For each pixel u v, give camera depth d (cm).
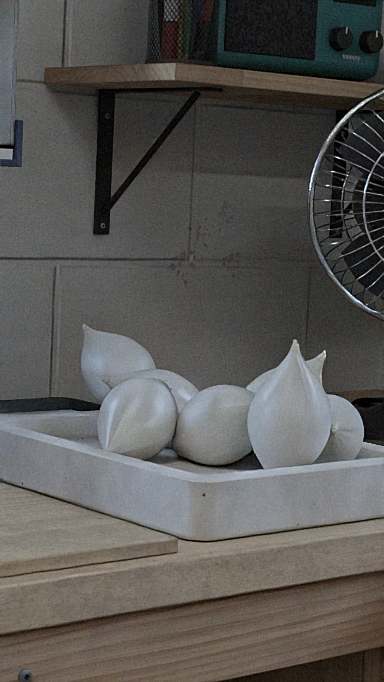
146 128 197.7
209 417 141.4
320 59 194.2
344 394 220.4
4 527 123.4
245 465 146.0
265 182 211.0
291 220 214.7
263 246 212.0
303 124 214.1
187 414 143.1
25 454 143.2
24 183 187.3
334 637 134.1
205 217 205.2
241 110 207.0
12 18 123.3
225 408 141.2
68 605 114.9
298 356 135.5
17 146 124.5
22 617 112.5
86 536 121.7
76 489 137.6
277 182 212.3
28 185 187.7
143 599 119.2
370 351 226.9
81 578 115.4
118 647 119.5
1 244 186.2
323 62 194.6
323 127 216.5
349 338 224.0
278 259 213.9
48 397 182.2
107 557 118.6
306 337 218.7
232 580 124.7
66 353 193.7
